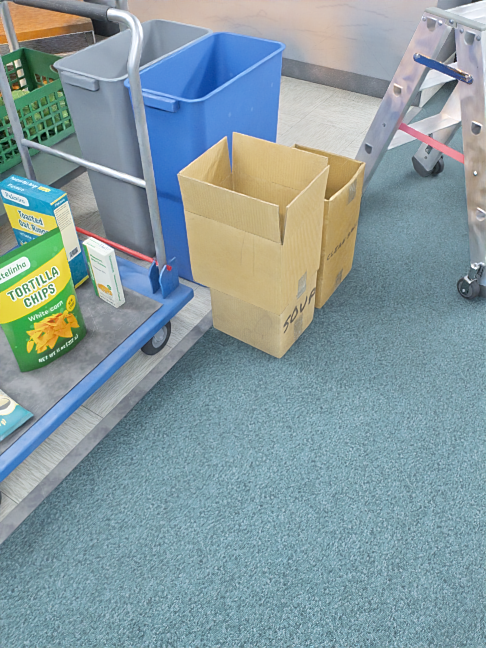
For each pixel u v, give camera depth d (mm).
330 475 1456
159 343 1746
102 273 1541
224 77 1924
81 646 1188
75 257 1620
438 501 1396
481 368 1687
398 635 1186
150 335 1559
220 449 1520
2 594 1267
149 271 1593
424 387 1644
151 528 1370
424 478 1442
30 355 1419
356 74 2968
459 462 1470
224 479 1457
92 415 1608
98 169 1491
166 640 1193
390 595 1244
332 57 2989
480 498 1398
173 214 1811
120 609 1240
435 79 1851
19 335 1370
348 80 3012
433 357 1722
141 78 1626
